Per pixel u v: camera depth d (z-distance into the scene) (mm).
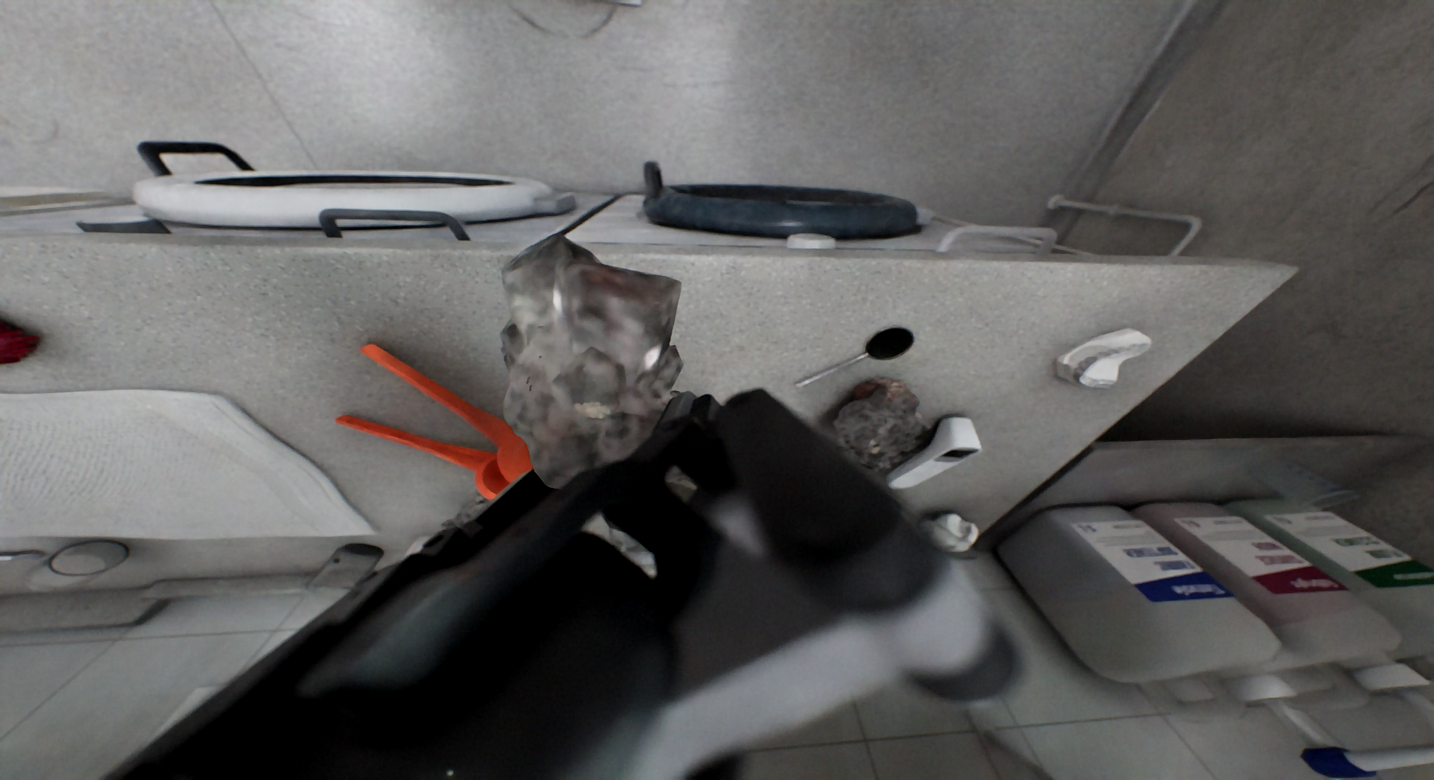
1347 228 613
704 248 289
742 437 58
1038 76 864
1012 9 782
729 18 764
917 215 596
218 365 307
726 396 372
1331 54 624
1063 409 423
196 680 510
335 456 398
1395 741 501
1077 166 1007
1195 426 803
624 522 71
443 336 302
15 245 235
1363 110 596
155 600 579
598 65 801
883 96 872
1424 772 476
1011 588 664
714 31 776
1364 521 603
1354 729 511
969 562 704
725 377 354
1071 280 303
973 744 483
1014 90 880
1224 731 504
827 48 806
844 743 479
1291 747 492
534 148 899
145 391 317
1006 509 598
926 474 452
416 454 404
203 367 308
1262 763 477
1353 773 351
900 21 784
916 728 495
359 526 495
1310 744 379
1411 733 509
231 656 535
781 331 320
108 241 242
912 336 331
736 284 286
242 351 299
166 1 699
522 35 762
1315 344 646
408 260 257
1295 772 471
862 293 299
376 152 884
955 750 477
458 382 337
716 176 967
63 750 448
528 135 880
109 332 280
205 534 483
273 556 548
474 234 454
